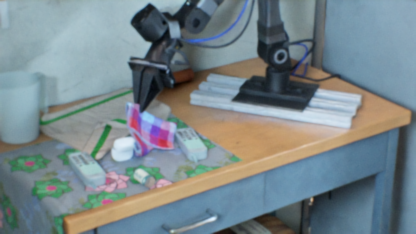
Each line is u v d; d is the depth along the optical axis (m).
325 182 2.267
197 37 2.544
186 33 2.515
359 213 2.860
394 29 2.545
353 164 2.308
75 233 1.819
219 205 2.061
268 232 2.665
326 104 2.290
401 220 2.707
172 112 2.300
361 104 2.358
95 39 2.346
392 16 2.540
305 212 3.083
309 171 2.216
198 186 1.975
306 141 2.156
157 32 2.085
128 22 2.388
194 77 2.524
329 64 2.809
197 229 2.046
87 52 2.345
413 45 2.500
